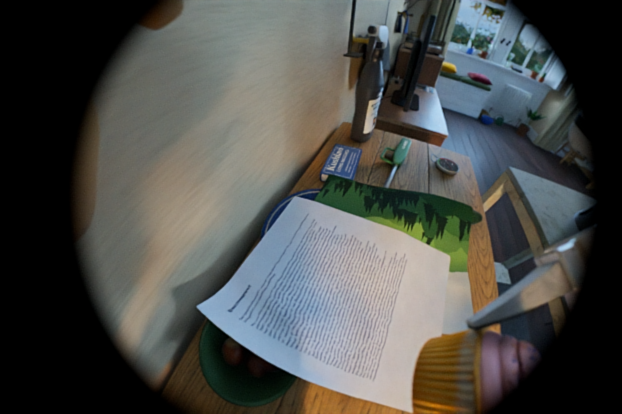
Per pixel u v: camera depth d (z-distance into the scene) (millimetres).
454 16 1469
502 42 1810
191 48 106
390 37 1035
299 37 222
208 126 150
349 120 679
